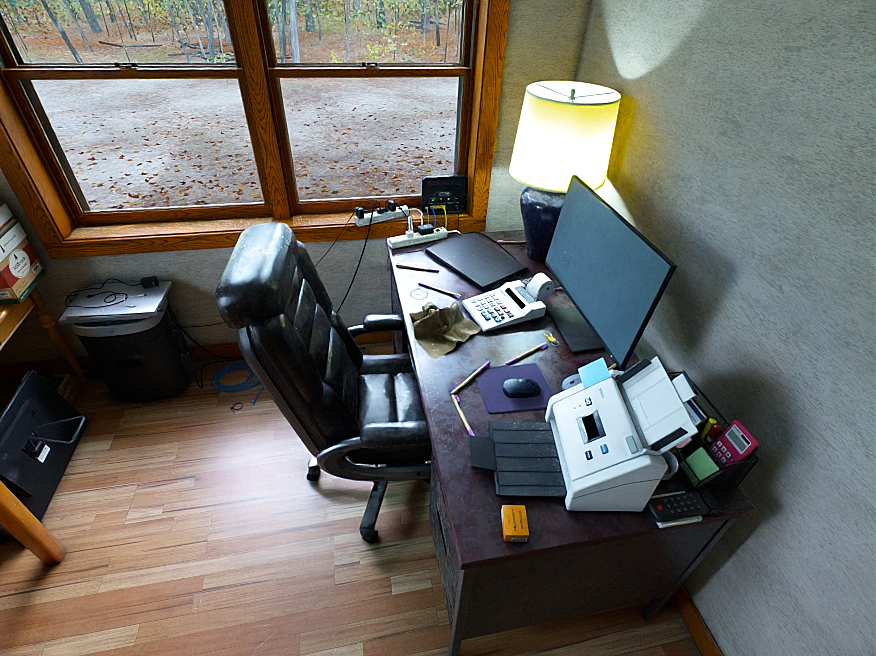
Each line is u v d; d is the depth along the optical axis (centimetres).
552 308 181.4
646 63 158.8
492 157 218.7
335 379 155.1
